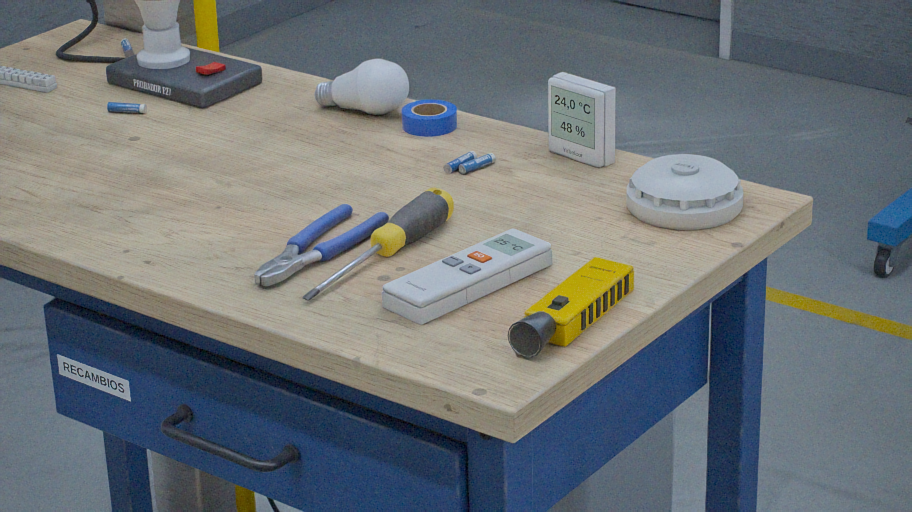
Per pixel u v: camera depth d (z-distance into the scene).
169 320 1.781
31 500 3.164
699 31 5.105
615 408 1.852
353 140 2.087
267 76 2.269
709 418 2.012
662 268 1.792
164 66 2.235
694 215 1.855
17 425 3.379
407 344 1.674
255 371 1.791
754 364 1.980
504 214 1.908
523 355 1.643
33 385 3.504
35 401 3.452
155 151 2.074
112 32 2.422
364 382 1.657
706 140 4.443
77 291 1.905
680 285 1.760
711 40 5.041
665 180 1.875
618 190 1.952
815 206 4.106
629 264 1.801
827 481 3.153
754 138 4.446
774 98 4.665
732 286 1.910
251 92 2.224
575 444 1.806
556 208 1.917
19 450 3.304
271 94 2.216
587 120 1.989
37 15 4.571
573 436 1.800
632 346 1.700
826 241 3.952
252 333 1.720
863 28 4.671
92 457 3.278
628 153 2.036
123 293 1.807
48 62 2.331
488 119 2.131
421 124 2.087
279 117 2.152
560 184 1.969
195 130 2.125
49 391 3.483
